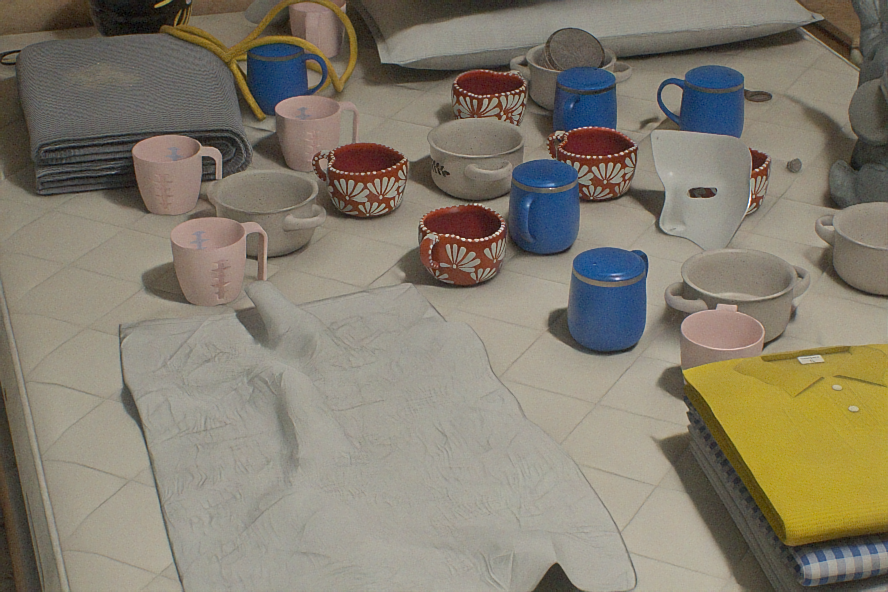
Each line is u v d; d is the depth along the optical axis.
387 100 2.790
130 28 2.860
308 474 1.896
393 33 2.829
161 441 1.960
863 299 2.236
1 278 2.317
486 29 2.809
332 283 2.277
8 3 3.084
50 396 2.051
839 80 2.854
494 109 2.625
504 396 2.036
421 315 2.198
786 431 1.778
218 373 2.079
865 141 2.390
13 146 2.645
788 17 2.919
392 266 2.316
